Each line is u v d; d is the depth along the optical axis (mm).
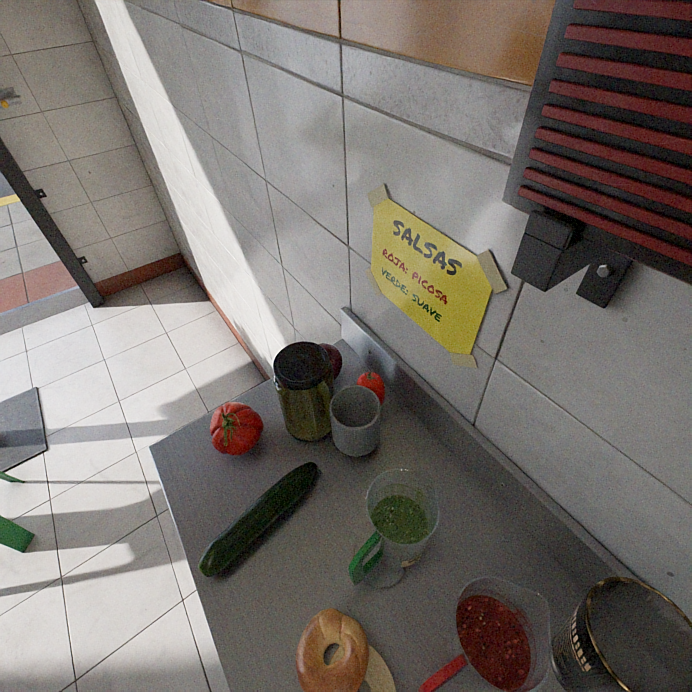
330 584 508
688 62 152
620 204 188
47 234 2065
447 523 550
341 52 472
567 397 403
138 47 1230
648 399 336
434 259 476
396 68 410
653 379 325
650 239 184
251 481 606
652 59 160
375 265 596
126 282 2496
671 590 404
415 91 401
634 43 161
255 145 796
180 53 937
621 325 327
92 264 2331
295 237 823
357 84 468
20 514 1569
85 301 2445
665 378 317
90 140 2017
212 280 1994
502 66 320
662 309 297
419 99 401
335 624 460
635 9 157
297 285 943
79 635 1292
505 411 491
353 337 749
